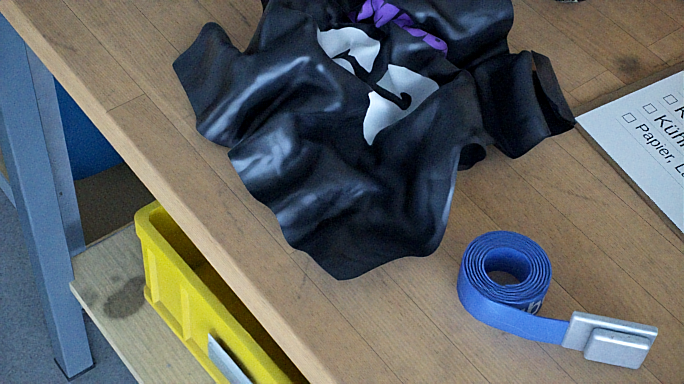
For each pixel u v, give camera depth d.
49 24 0.840
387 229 0.730
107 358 1.632
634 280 0.722
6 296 1.689
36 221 1.329
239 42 0.840
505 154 0.777
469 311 0.697
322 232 0.716
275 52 0.737
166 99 0.799
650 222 0.753
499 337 0.689
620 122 0.805
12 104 1.180
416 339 0.685
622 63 0.849
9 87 1.162
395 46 0.777
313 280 0.708
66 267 1.425
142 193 1.650
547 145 0.792
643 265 0.730
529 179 0.771
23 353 1.630
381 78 0.797
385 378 0.666
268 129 0.727
